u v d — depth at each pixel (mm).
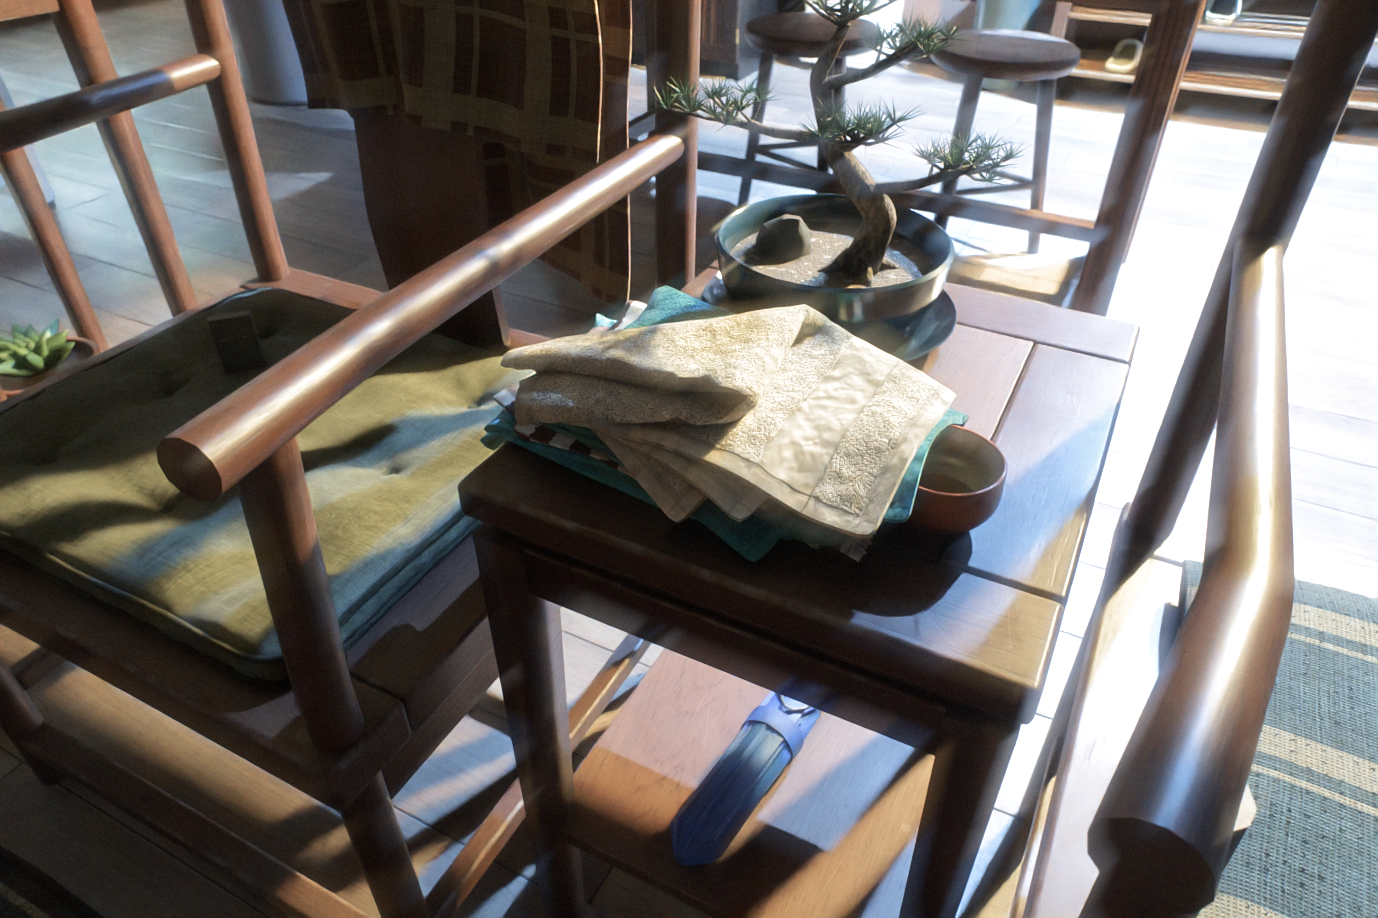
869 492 477
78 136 2856
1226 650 324
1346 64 543
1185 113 3056
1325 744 540
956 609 469
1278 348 493
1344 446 1565
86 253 2178
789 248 681
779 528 492
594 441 533
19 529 717
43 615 683
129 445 798
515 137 830
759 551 489
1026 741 1093
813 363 555
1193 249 2199
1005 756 462
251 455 438
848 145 579
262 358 889
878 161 2677
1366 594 700
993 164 604
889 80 3363
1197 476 1498
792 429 505
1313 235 2264
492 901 939
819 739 834
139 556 686
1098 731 601
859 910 709
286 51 3003
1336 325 1901
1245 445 427
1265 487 401
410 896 710
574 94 800
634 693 876
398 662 647
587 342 541
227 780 1051
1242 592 351
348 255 2168
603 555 520
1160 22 1381
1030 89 3276
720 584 488
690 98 622
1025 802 997
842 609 469
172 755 1077
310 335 955
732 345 527
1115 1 1408
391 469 795
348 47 857
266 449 449
